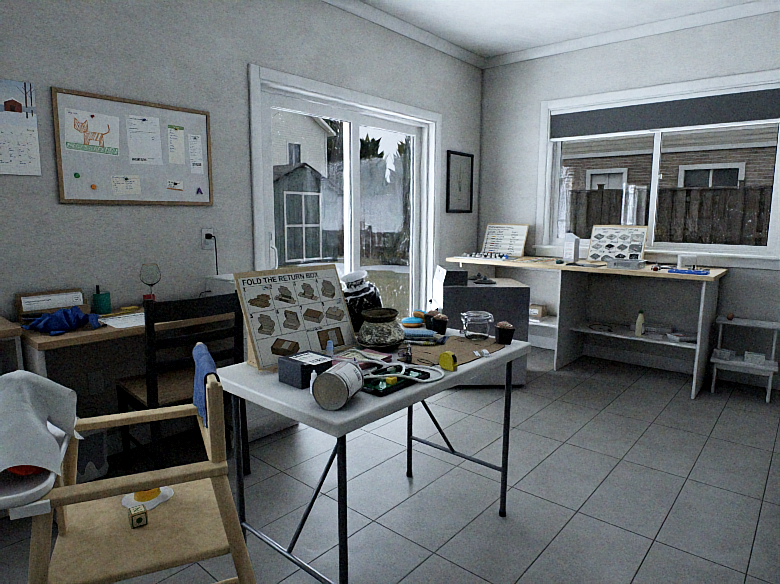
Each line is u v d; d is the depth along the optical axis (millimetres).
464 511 2111
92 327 2117
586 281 4395
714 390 3582
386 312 1905
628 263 3618
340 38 3479
